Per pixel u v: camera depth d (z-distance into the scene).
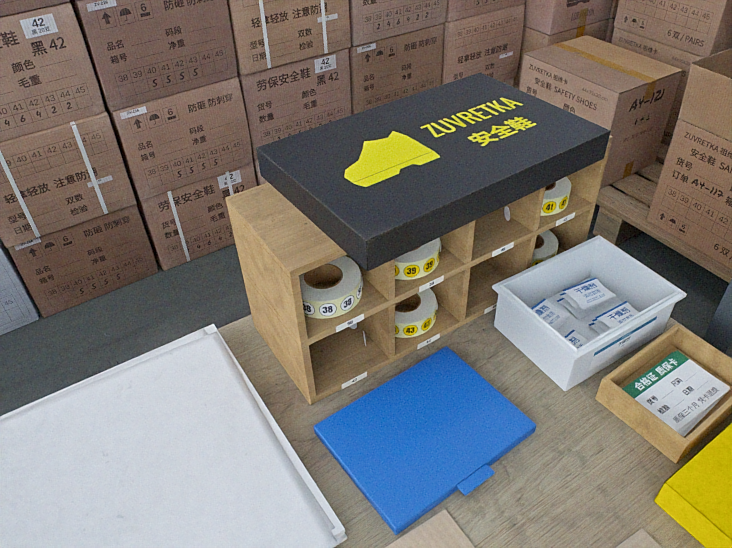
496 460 0.599
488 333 0.735
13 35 1.452
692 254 1.856
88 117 1.669
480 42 2.316
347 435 0.614
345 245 0.544
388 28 2.047
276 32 1.831
